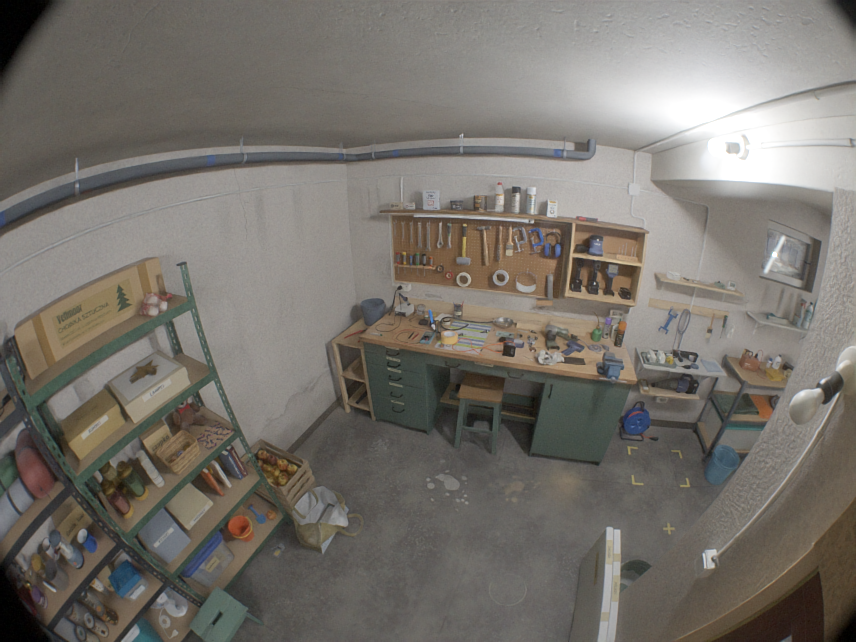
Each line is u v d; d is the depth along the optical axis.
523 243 2.317
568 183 2.048
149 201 1.021
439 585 1.424
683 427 2.429
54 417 0.559
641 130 1.156
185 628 0.701
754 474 0.464
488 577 1.464
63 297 0.579
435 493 2.081
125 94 0.329
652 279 2.091
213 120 0.834
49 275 0.547
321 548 1.547
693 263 1.916
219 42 0.337
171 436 1.135
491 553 1.621
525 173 2.122
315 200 2.268
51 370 0.473
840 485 0.157
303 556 1.518
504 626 1.153
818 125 0.240
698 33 0.258
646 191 1.848
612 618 0.820
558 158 1.997
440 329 2.384
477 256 2.478
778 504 0.328
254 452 1.925
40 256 0.480
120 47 0.166
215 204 1.432
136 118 0.492
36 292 0.482
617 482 2.029
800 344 1.654
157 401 0.921
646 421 2.348
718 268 1.841
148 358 1.086
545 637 1.052
